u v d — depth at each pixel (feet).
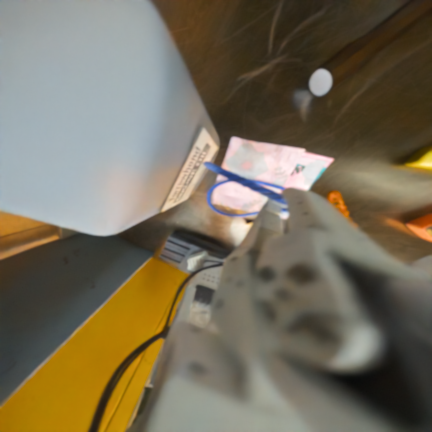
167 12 0.556
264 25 0.519
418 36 0.460
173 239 1.030
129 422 0.834
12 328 0.620
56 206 0.218
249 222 0.912
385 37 0.422
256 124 0.674
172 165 0.353
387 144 0.607
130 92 0.170
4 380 0.509
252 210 0.859
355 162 0.663
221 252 1.090
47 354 0.596
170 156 0.313
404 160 0.621
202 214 1.010
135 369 1.049
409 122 0.560
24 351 0.580
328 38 0.502
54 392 0.822
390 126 0.578
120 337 1.144
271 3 0.491
